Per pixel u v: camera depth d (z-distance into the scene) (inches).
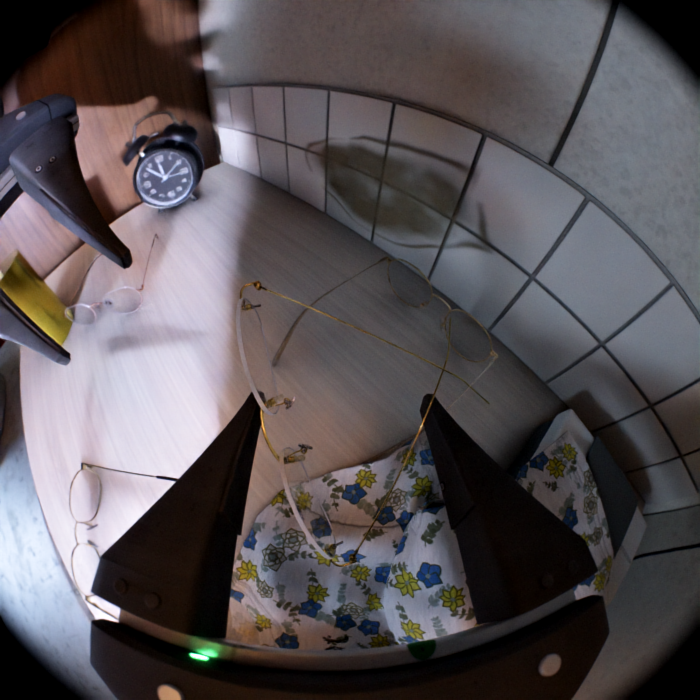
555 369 8.13
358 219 11.17
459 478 3.08
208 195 13.50
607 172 3.49
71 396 6.91
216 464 2.93
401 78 5.40
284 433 7.51
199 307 9.37
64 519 4.59
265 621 4.56
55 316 7.18
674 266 3.17
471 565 2.41
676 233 2.72
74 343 8.01
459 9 2.48
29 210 6.67
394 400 8.28
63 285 9.59
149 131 10.73
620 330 5.37
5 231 5.57
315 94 7.39
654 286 3.80
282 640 4.28
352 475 6.84
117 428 6.78
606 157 3.26
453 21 2.92
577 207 4.57
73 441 6.13
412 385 8.57
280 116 9.42
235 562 5.49
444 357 9.17
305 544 5.70
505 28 2.36
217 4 4.50
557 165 4.46
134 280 9.89
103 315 8.85
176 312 9.19
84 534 4.63
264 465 7.00
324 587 5.38
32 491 6.11
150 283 9.84
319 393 8.20
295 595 5.06
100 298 9.28
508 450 7.68
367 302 10.03
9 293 4.26
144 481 6.16
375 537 5.70
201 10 4.99
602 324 5.75
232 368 8.32
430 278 10.59
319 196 11.90
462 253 8.50
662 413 4.78
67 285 9.60
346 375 8.56
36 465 5.11
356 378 8.54
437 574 3.96
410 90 5.60
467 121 5.34
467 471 3.09
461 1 2.22
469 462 3.22
